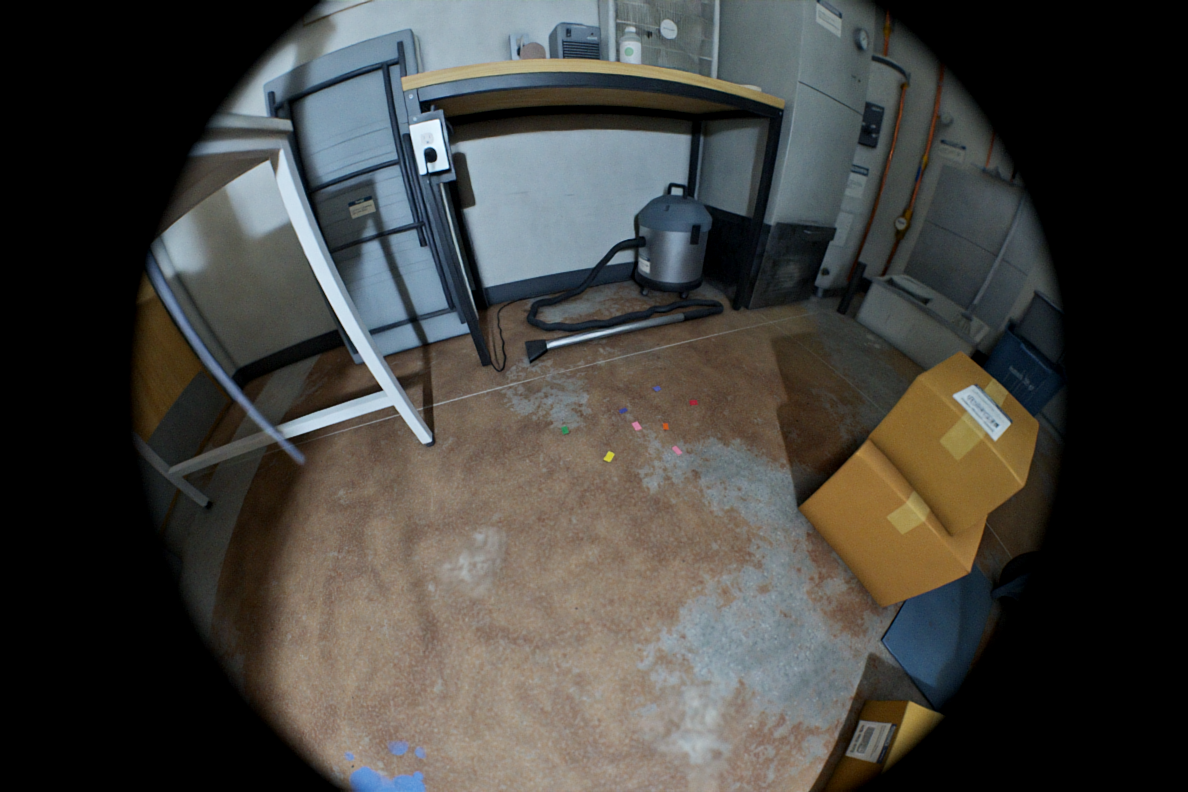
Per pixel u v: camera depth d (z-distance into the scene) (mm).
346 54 451
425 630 419
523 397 893
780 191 909
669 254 1161
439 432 792
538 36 704
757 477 652
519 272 1357
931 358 891
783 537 536
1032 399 477
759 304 1291
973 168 616
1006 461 190
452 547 549
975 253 788
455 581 496
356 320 473
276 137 216
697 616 444
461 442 764
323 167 639
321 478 657
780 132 757
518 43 668
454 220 1090
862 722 228
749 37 662
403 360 1080
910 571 323
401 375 1005
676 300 1369
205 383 751
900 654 297
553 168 1090
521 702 343
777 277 1206
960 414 261
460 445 756
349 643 370
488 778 239
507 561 532
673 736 297
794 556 502
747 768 236
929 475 315
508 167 1027
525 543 561
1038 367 438
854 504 433
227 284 752
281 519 544
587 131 1023
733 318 1232
